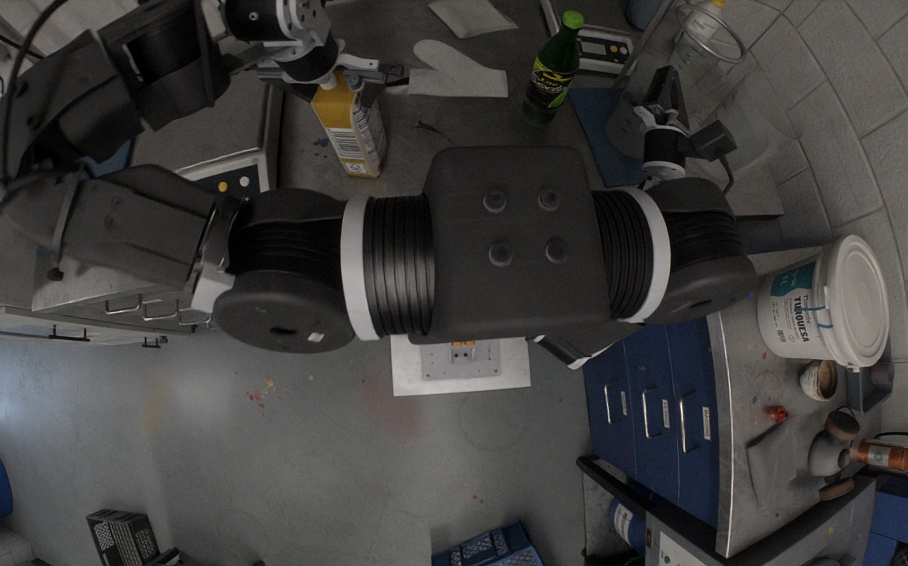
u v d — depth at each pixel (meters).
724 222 0.206
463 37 0.602
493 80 0.580
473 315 0.175
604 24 0.545
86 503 1.232
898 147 0.366
